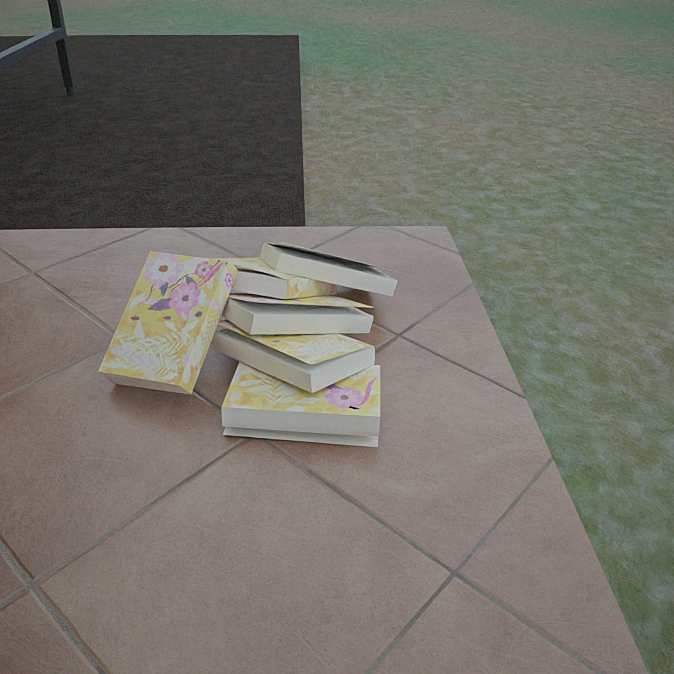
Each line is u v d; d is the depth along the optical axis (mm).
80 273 1151
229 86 2349
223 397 875
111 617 604
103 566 650
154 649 579
